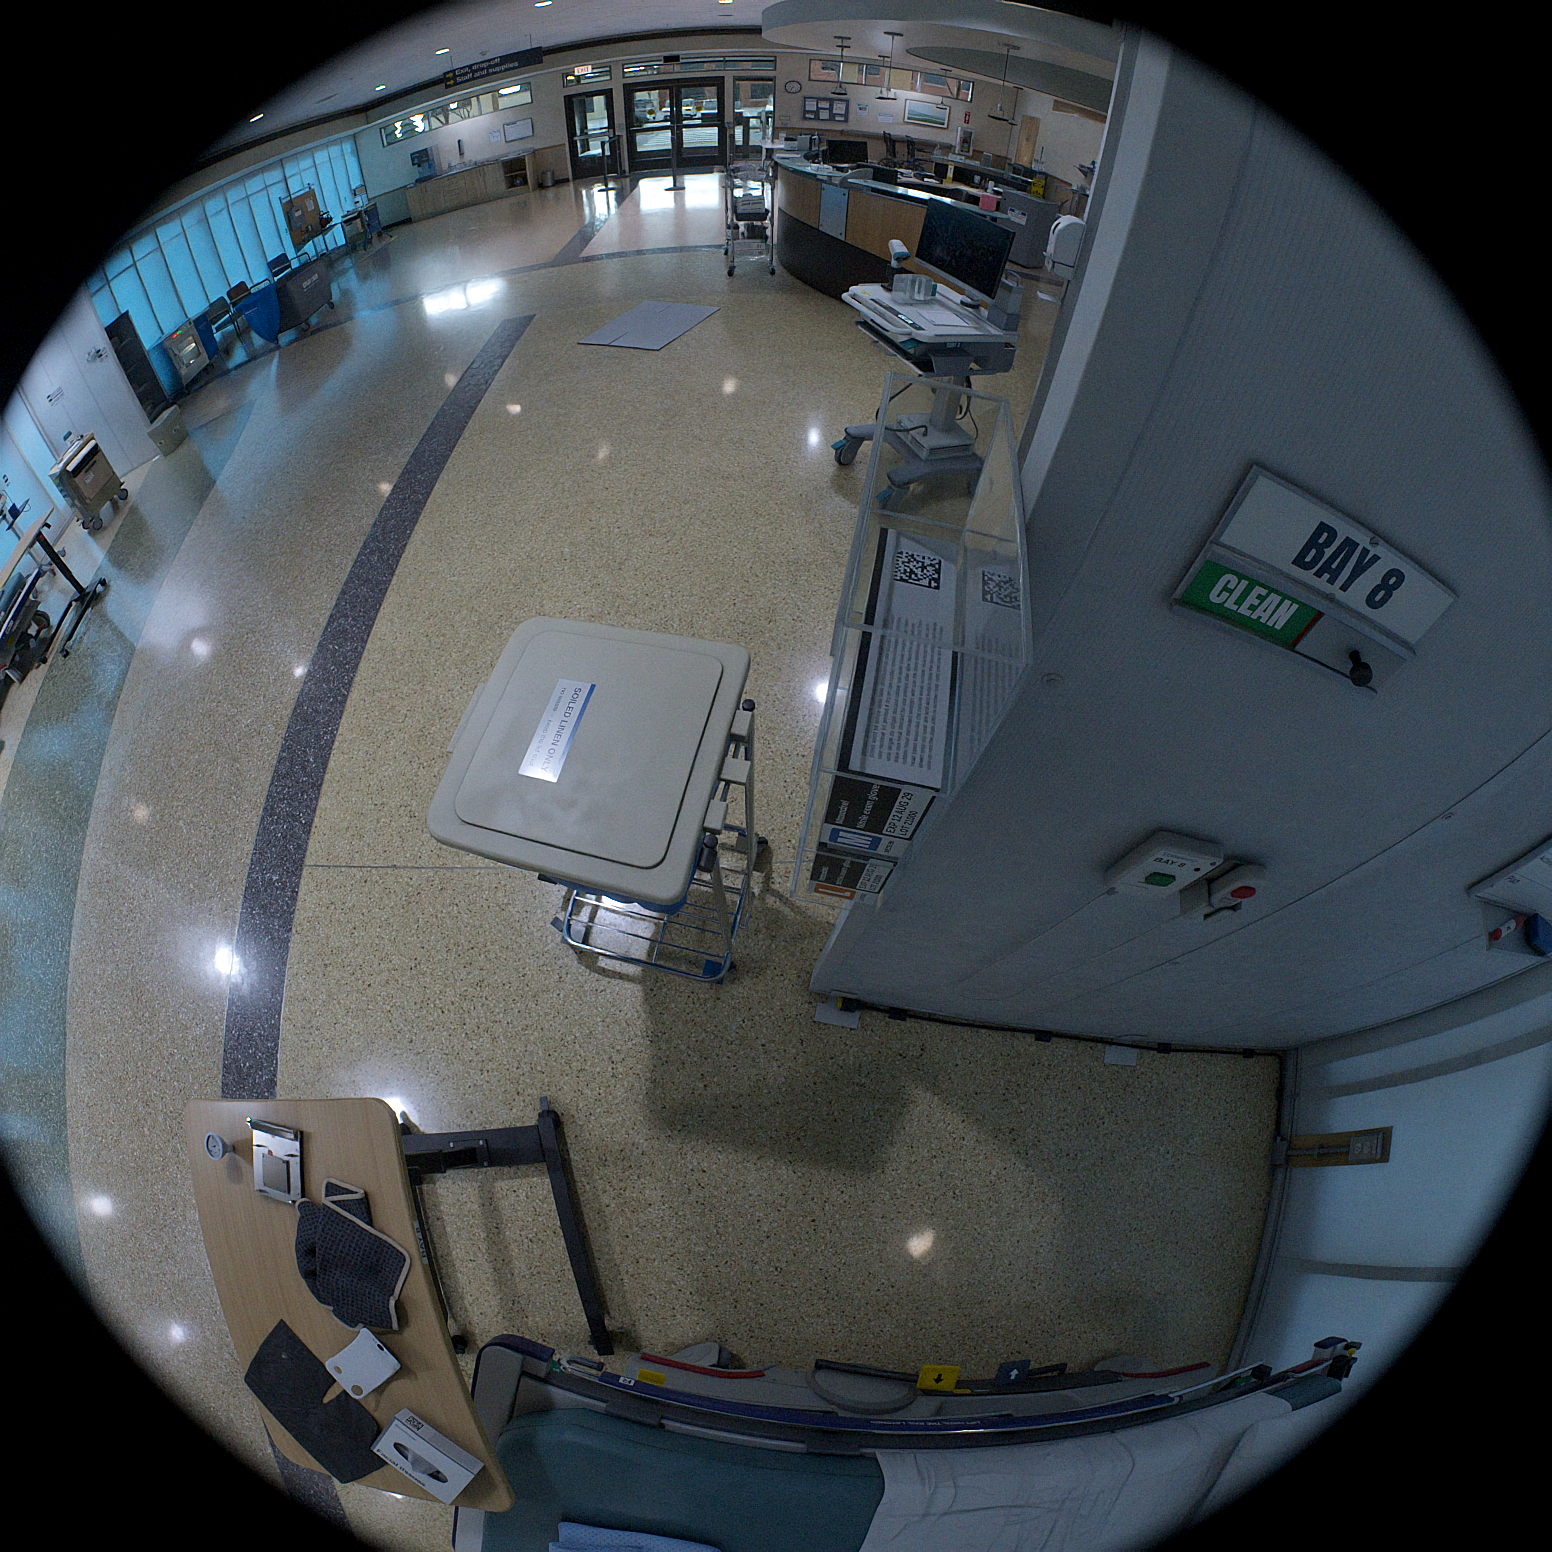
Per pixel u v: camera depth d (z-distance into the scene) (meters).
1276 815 0.476
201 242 3.512
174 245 3.036
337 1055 1.540
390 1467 0.428
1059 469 0.272
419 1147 1.380
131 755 2.001
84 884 1.689
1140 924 0.786
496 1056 1.585
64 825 1.811
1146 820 0.548
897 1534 0.501
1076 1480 0.522
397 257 5.794
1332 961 0.775
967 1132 1.517
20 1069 1.195
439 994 1.654
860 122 7.022
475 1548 0.468
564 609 2.302
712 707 1.039
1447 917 0.536
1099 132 4.583
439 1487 0.405
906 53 2.485
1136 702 0.411
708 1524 0.524
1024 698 0.443
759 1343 1.240
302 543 2.583
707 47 5.032
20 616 2.027
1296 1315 0.902
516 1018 1.638
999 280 1.594
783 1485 0.580
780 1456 0.662
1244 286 0.147
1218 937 0.770
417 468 2.812
